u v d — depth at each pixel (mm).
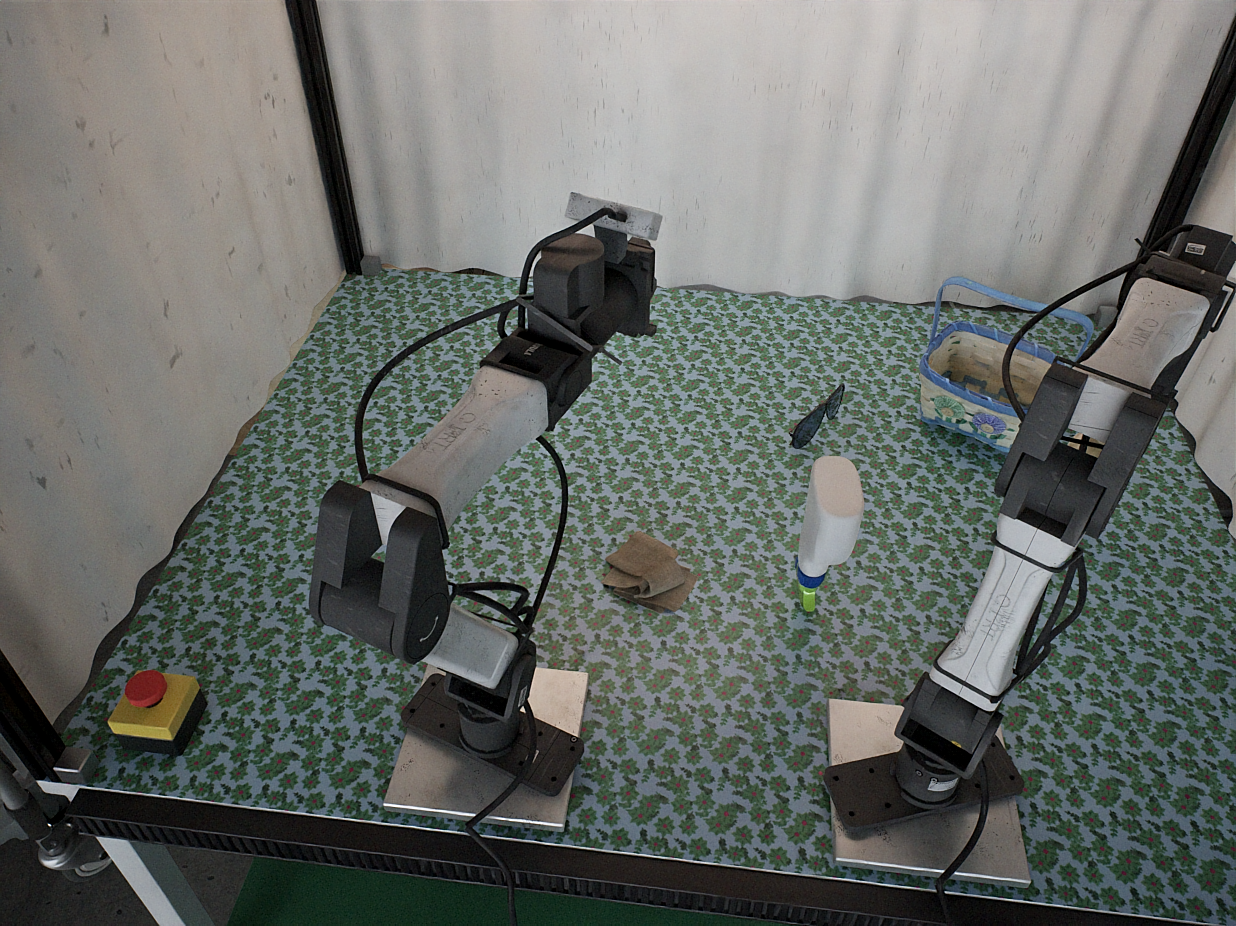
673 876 973
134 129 1150
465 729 1025
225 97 1350
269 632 1192
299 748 1075
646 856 989
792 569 1271
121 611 1201
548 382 839
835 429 1480
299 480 1393
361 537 744
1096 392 806
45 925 1737
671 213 1676
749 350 1631
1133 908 948
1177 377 1059
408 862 1004
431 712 1081
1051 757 1070
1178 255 972
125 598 1205
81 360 1078
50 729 1018
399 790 1022
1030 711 1113
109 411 1138
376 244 1803
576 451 1441
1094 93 1470
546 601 1230
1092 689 1135
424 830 1008
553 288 861
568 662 1161
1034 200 1600
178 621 1204
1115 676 1149
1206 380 1431
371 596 739
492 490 1379
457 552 1291
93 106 1070
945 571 1269
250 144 1420
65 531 1086
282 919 1519
